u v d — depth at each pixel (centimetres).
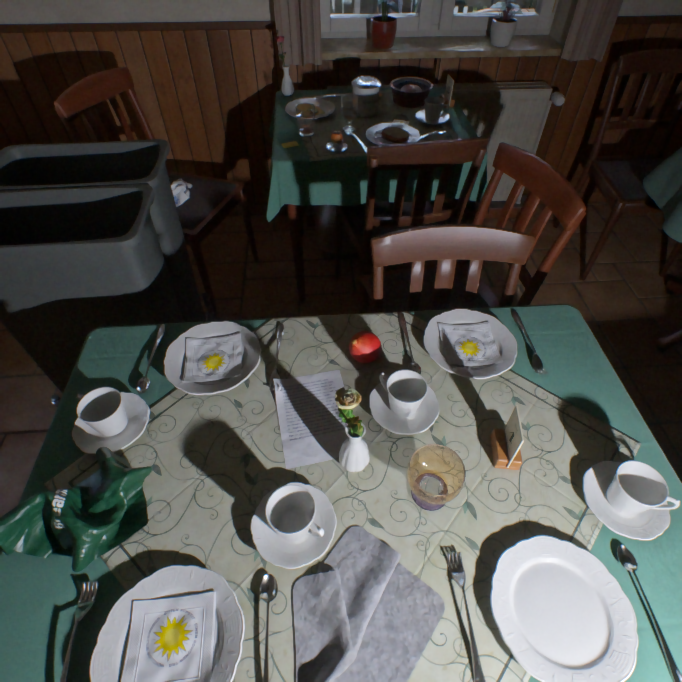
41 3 193.6
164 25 201.9
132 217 135.2
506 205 149.2
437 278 120.6
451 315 111.3
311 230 265.6
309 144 174.8
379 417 91.8
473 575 74.1
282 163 166.4
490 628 69.2
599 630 68.6
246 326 110.9
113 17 199.0
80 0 193.8
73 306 127.3
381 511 80.9
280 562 73.3
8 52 205.1
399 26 223.5
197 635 67.5
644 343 208.7
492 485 84.3
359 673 65.2
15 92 217.0
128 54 209.1
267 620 68.6
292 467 86.3
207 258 247.7
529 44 222.6
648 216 277.7
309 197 175.8
